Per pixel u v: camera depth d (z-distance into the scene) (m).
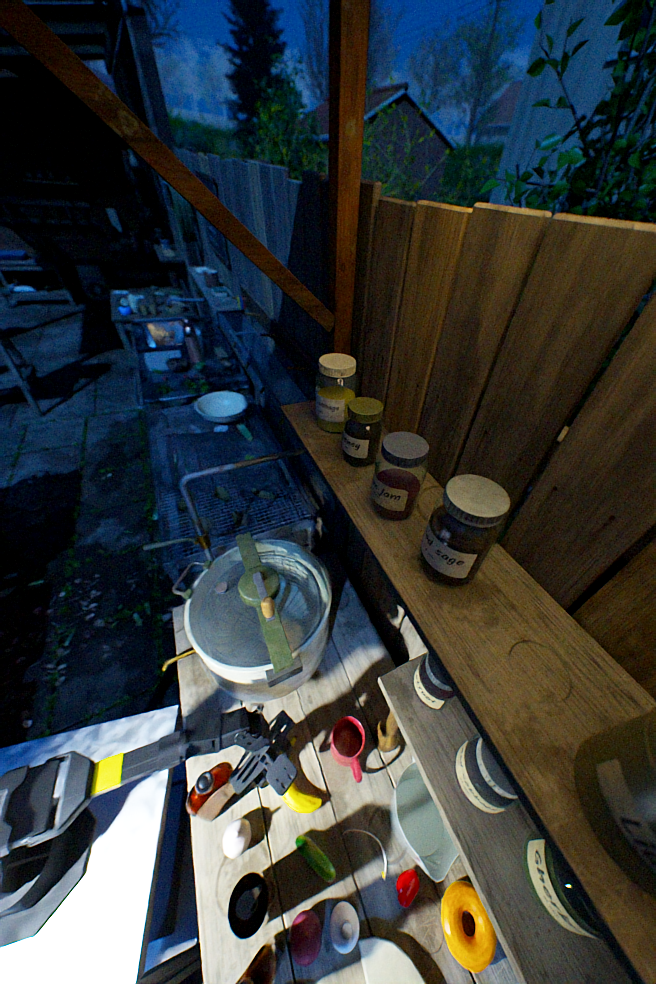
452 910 0.722
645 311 0.328
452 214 0.492
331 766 0.893
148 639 1.871
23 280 5.547
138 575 2.146
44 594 2.041
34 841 0.558
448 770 0.583
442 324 0.566
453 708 0.646
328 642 1.111
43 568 2.161
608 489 0.395
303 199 0.895
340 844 0.801
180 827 1.218
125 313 3.161
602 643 0.455
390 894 0.756
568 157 1.569
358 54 0.546
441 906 0.735
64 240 5.453
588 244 0.355
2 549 2.250
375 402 0.633
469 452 0.576
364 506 0.599
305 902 0.743
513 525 0.532
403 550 0.533
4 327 4.770
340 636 1.126
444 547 0.438
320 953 0.702
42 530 2.368
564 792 0.340
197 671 1.037
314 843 0.786
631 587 0.403
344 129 0.590
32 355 4.233
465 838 0.530
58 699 1.670
